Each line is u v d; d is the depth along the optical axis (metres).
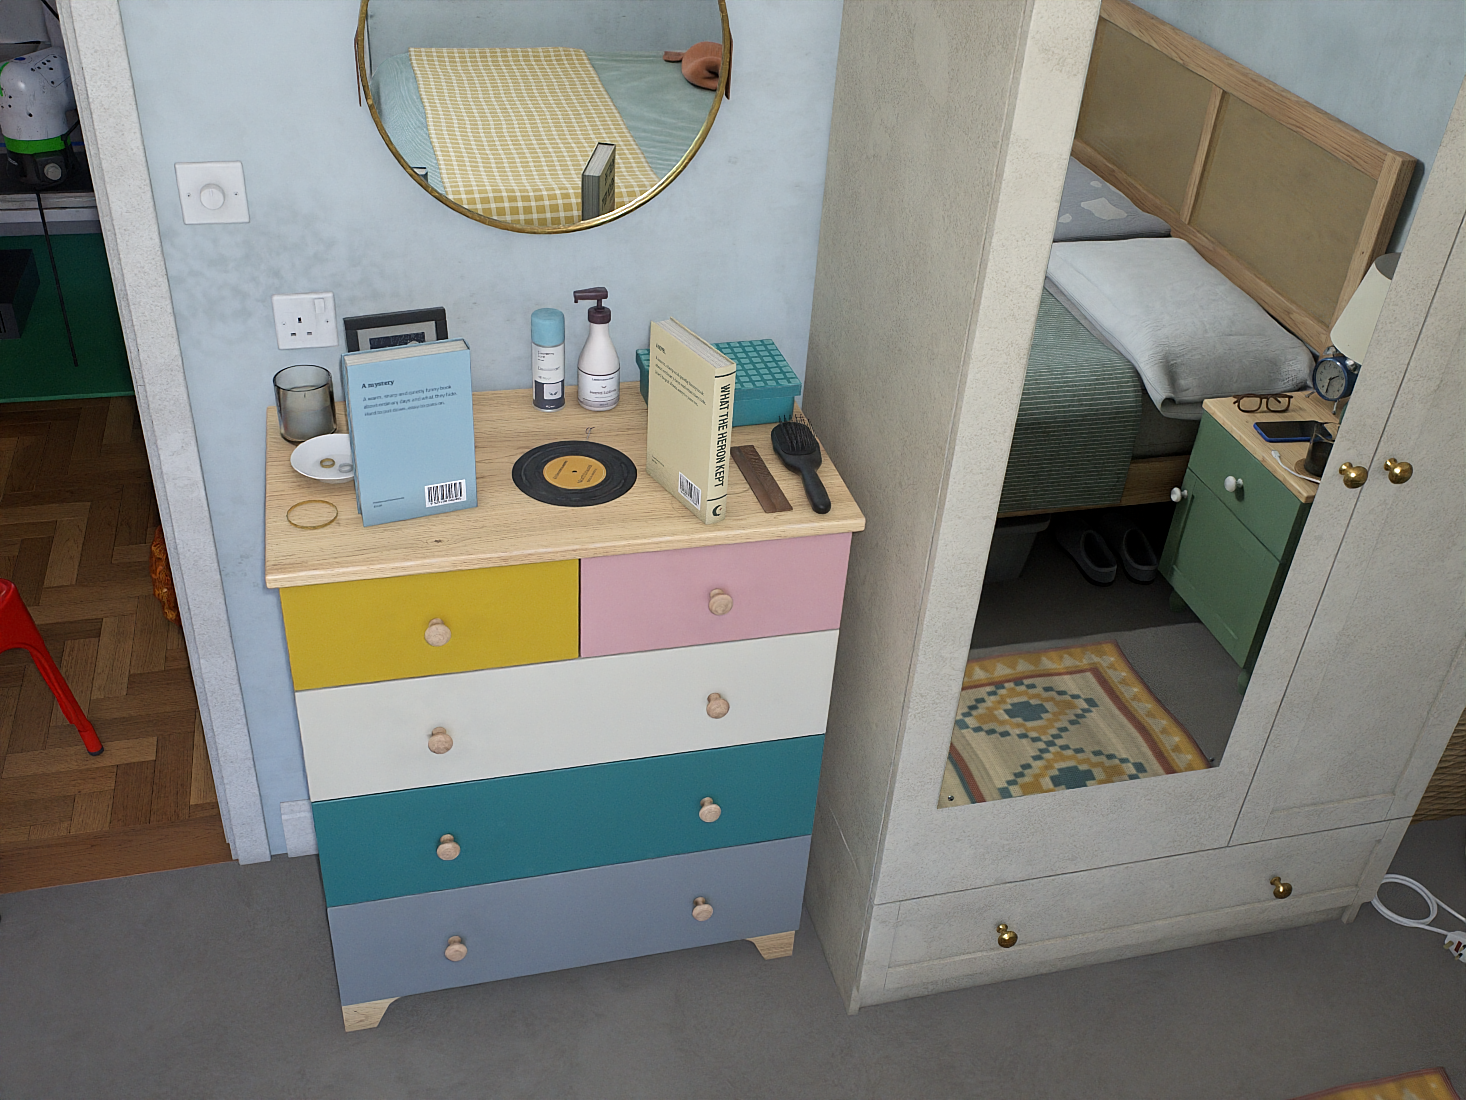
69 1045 2.274
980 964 2.392
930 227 1.751
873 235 1.942
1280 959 2.574
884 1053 2.358
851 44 1.953
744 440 2.096
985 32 1.554
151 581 3.274
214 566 2.226
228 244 1.960
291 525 1.845
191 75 1.824
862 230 1.982
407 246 2.027
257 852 2.591
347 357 1.741
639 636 1.976
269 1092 2.228
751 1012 2.408
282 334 2.046
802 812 2.272
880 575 2.046
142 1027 2.309
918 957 2.349
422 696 1.939
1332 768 2.341
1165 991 2.499
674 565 1.920
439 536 1.846
